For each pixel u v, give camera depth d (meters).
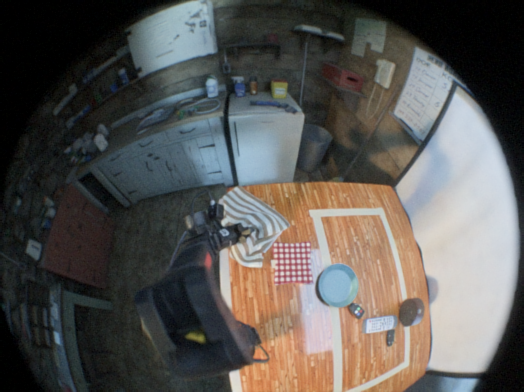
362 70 0.592
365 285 0.531
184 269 0.181
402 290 0.509
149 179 1.445
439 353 0.308
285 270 0.549
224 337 0.137
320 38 0.538
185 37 0.395
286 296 0.532
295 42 0.636
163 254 1.508
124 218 1.691
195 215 0.408
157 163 1.286
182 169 1.436
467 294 0.235
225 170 1.547
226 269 0.572
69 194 0.836
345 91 0.741
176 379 1.068
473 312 0.177
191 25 0.294
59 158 0.717
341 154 1.432
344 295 0.519
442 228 0.408
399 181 0.631
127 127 1.021
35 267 0.487
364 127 0.943
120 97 0.808
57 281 0.832
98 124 0.891
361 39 0.317
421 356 0.376
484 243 0.165
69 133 0.727
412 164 0.501
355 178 1.299
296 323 0.499
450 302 0.329
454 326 0.271
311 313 0.508
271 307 0.521
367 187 0.693
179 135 1.075
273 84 0.958
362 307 0.503
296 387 0.412
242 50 0.733
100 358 1.034
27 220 0.393
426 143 0.359
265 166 1.481
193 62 0.813
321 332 0.483
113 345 1.133
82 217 1.065
